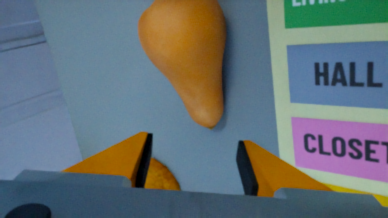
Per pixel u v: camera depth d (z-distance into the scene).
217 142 0.337
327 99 0.253
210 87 0.274
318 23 0.237
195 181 0.378
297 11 0.242
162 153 0.393
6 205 0.056
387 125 0.236
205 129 0.340
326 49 0.240
